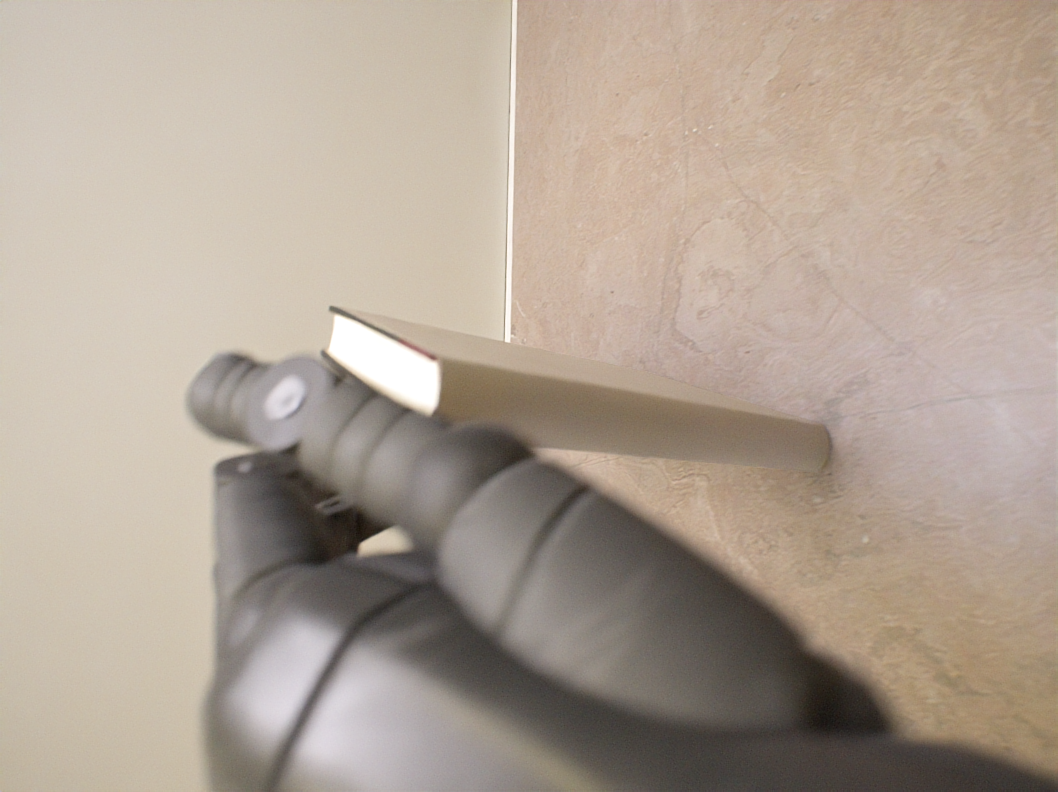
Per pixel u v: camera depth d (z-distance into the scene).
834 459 0.273
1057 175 0.219
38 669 0.327
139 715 0.350
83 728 0.334
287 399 0.087
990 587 0.219
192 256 0.409
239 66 0.453
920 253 0.254
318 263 0.463
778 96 0.328
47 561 0.337
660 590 0.052
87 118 0.387
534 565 0.055
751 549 0.303
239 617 0.064
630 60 0.447
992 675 0.215
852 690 0.050
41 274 0.358
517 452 0.072
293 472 0.104
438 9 0.582
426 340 0.197
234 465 0.104
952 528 0.231
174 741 0.357
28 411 0.343
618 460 0.397
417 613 0.057
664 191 0.395
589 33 0.500
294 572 0.070
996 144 0.237
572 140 0.500
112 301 0.377
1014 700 0.209
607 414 0.191
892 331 0.260
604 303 0.433
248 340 0.421
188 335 0.399
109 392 0.368
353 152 0.498
